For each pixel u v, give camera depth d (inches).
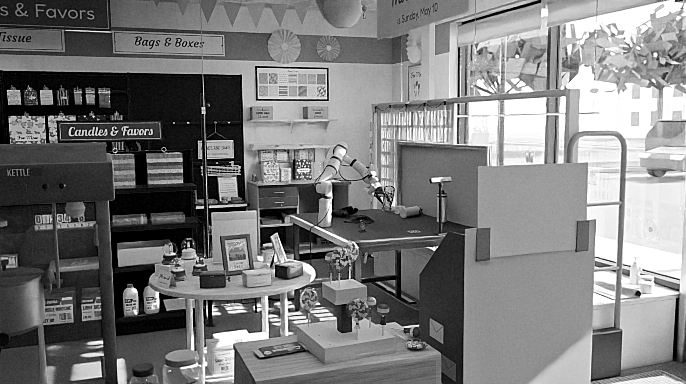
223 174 281.96
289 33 294.65
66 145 54.72
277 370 60.75
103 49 268.12
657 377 153.41
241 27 287.19
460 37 257.09
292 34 294.62
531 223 66.90
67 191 49.73
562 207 68.11
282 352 64.51
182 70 280.19
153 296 189.34
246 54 289.23
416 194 210.68
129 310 187.31
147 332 190.78
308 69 299.76
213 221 144.79
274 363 62.53
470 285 65.11
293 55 295.75
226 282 129.30
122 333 187.82
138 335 188.13
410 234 169.00
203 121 189.30
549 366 69.78
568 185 68.11
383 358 63.59
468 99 184.62
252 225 147.43
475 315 65.71
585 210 69.23
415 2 191.38
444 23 264.96
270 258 146.28
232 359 132.81
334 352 62.29
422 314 74.75
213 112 283.68
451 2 171.88
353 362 62.60
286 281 129.67
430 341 73.16
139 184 200.26
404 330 70.44
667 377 153.31
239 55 288.18
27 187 48.71
